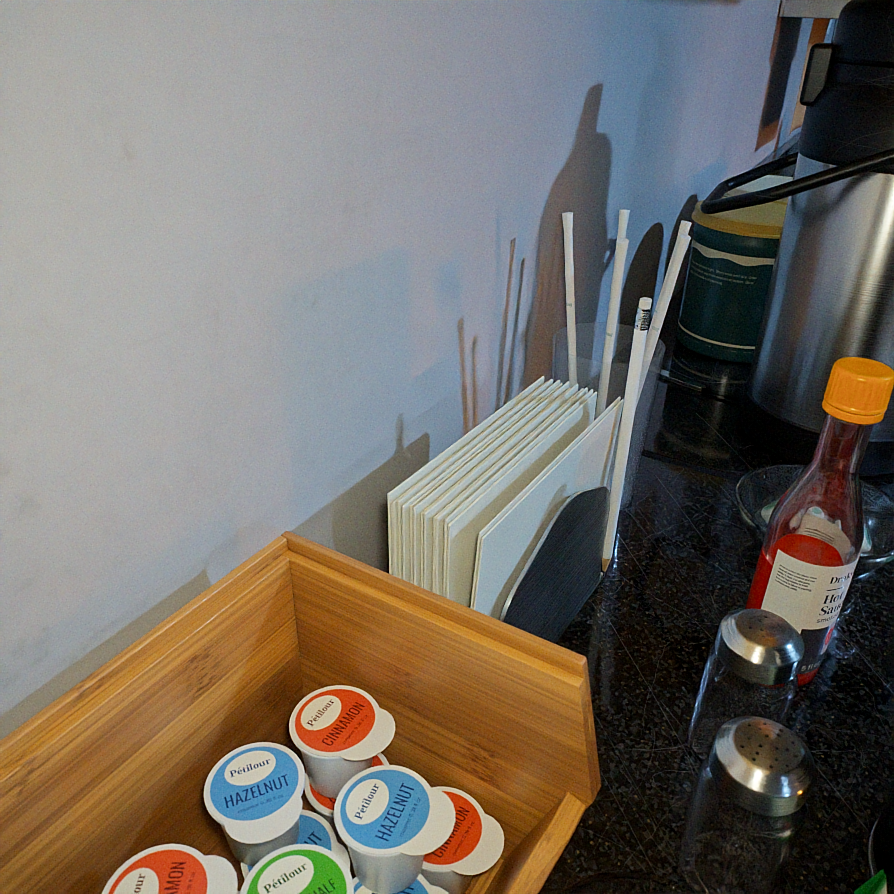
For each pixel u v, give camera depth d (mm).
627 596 494
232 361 321
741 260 774
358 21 334
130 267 264
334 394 393
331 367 384
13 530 250
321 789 316
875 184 526
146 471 295
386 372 432
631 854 342
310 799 319
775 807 282
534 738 287
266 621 320
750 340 809
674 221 930
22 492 250
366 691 333
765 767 284
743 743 293
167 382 292
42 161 227
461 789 326
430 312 458
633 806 363
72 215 240
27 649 267
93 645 294
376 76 355
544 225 577
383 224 391
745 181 678
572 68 548
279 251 329
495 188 491
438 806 279
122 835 279
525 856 279
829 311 577
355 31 334
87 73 232
